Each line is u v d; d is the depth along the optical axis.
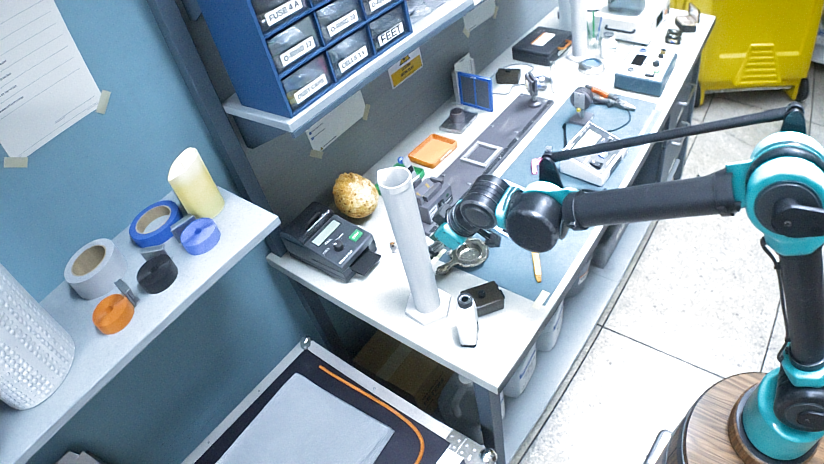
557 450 1.619
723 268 1.962
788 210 0.478
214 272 0.836
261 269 1.342
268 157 1.194
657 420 1.593
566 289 1.050
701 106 2.801
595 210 0.722
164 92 0.971
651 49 1.566
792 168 0.476
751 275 1.896
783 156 0.502
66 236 0.900
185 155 0.919
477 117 1.572
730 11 2.309
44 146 0.814
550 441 1.649
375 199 1.287
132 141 0.952
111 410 1.092
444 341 1.014
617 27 1.725
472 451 1.061
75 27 0.785
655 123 1.364
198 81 0.960
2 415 0.692
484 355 0.969
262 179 1.202
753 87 2.653
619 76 1.493
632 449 1.546
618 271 1.935
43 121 0.797
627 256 1.976
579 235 1.132
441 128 1.550
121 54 0.872
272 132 1.003
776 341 1.653
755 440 0.775
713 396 0.922
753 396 0.802
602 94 1.499
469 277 1.120
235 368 1.379
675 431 1.009
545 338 1.695
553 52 1.703
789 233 0.494
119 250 0.945
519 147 1.416
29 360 0.664
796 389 0.660
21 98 0.752
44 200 0.844
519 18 1.877
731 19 2.340
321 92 0.947
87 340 0.781
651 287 1.998
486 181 0.866
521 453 1.644
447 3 1.177
